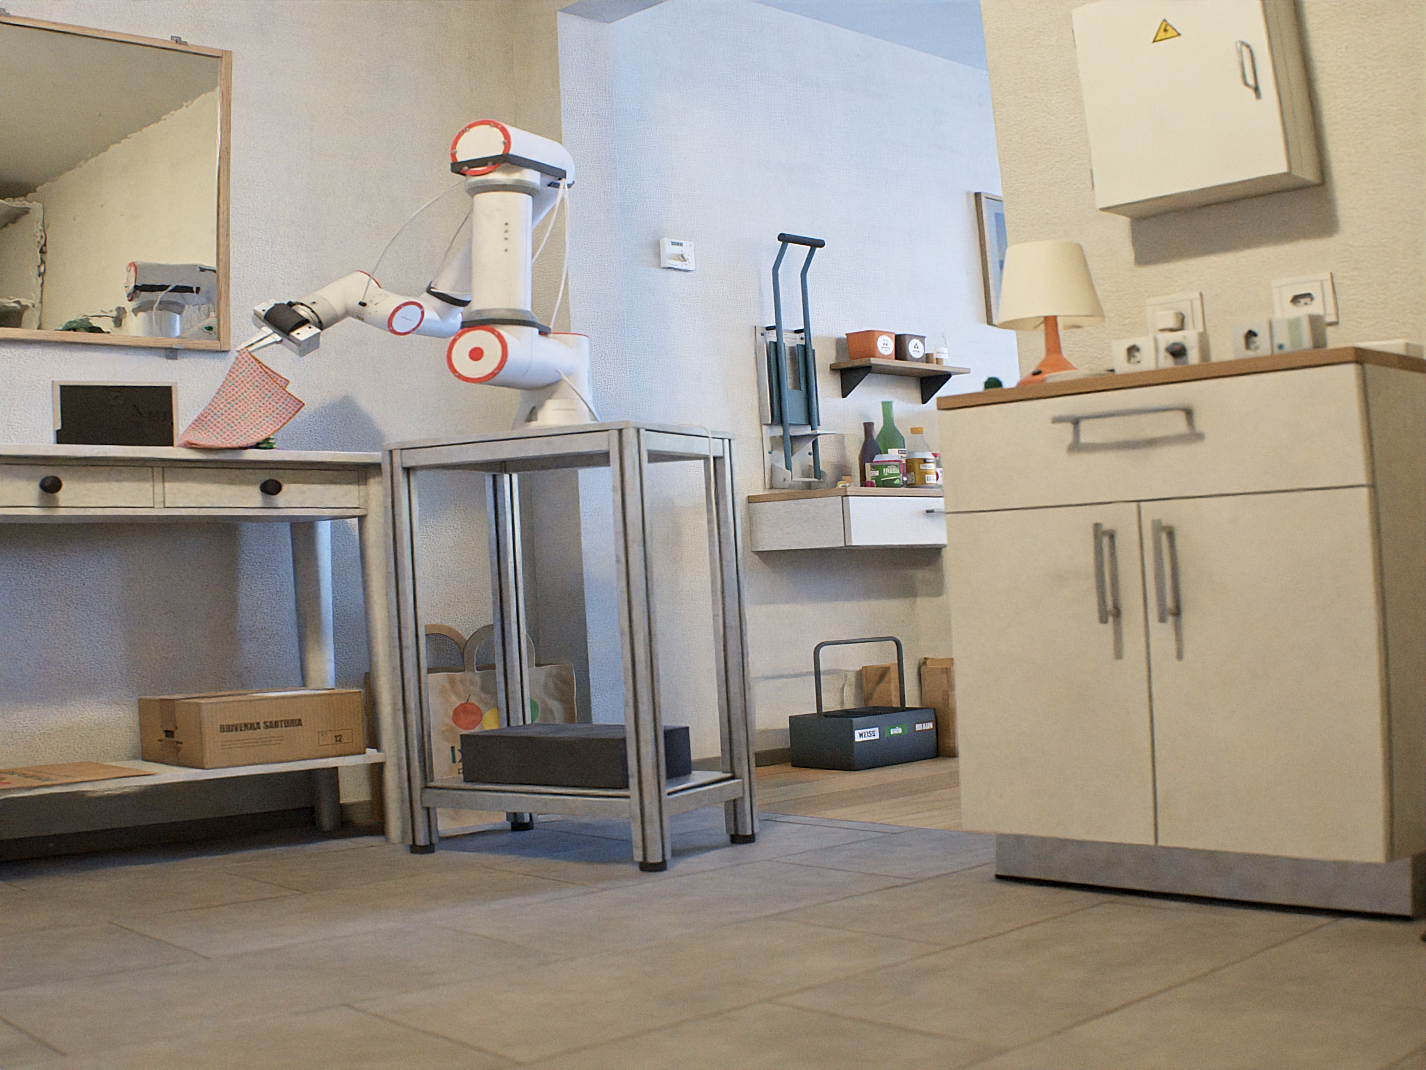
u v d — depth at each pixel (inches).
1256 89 81.03
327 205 120.98
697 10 149.18
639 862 94.00
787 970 68.01
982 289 174.33
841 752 140.31
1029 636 82.48
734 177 150.44
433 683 113.39
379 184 124.24
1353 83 81.13
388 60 125.52
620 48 142.24
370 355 122.65
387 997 64.87
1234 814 73.82
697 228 146.67
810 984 65.37
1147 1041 54.31
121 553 108.02
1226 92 82.37
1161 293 90.21
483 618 127.61
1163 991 61.19
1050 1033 56.20
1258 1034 54.08
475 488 128.16
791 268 154.48
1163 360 77.66
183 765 100.20
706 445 102.12
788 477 148.49
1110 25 87.42
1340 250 82.19
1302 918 72.23
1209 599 75.02
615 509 95.08
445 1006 63.29
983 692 84.56
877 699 153.69
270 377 103.62
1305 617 71.42
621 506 94.93
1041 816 81.78
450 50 129.67
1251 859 76.08
